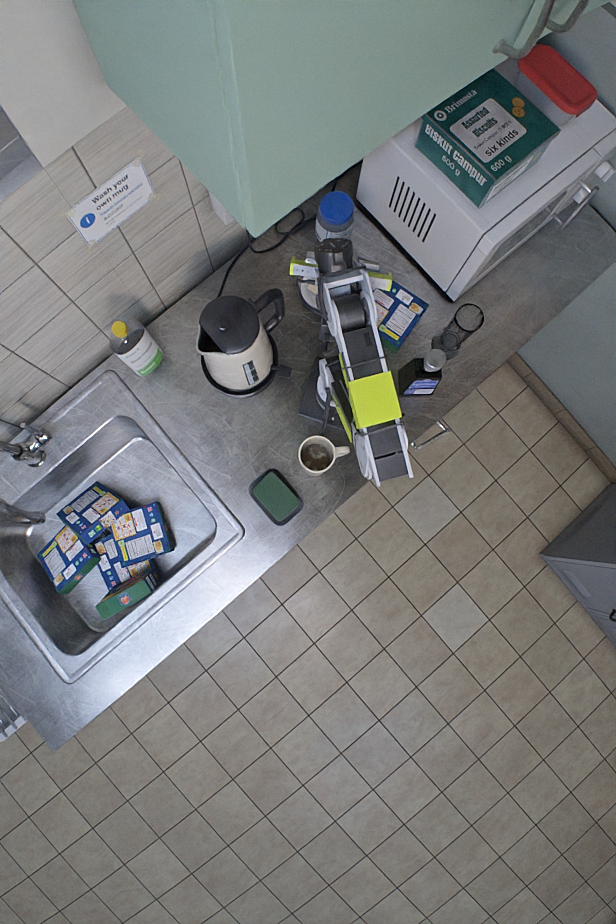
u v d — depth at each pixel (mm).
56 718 1086
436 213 998
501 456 2072
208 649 1986
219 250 1161
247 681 1973
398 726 1956
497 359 1178
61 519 1217
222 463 1149
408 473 794
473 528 2041
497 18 509
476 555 2029
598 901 1866
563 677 1977
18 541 1261
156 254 1004
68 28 504
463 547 2032
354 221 1213
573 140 951
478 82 859
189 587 1119
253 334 954
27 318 881
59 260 822
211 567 1124
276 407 1163
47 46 506
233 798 1923
